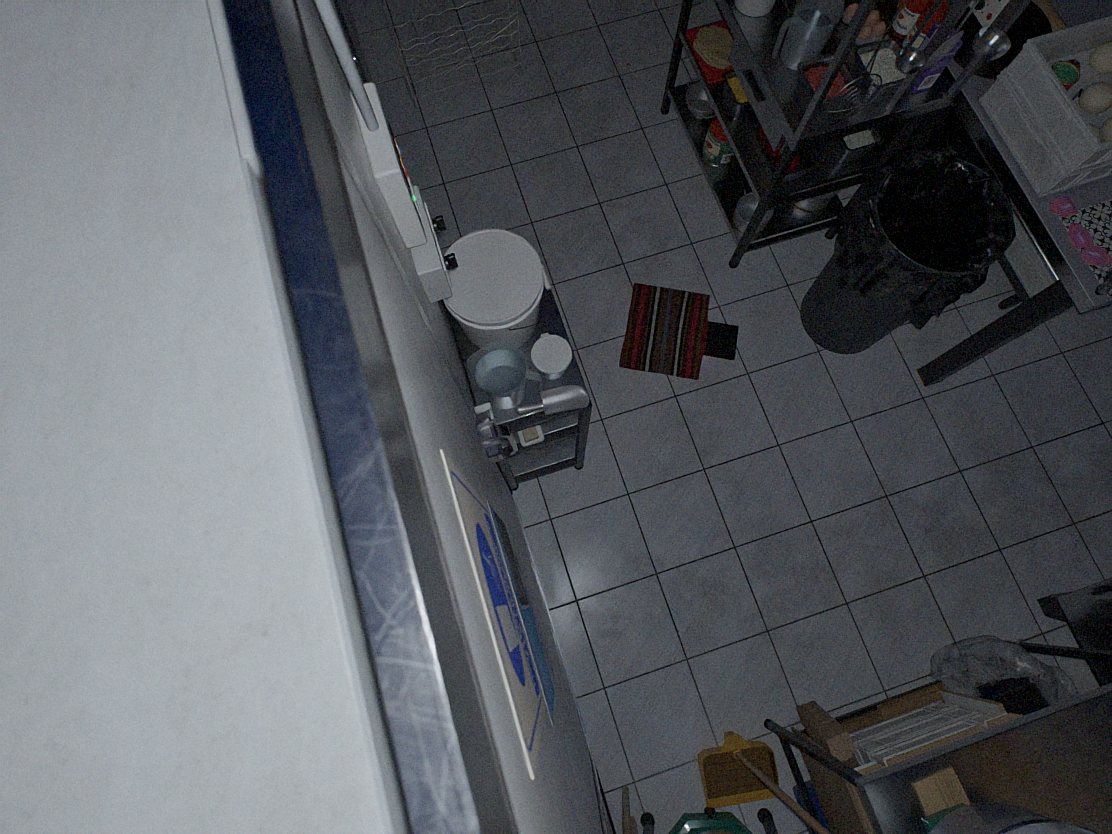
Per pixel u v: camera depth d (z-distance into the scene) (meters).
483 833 0.334
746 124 2.517
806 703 2.324
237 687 0.450
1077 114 1.777
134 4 0.622
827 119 2.071
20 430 0.503
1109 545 2.570
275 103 0.455
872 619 2.497
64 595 0.468
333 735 0.441
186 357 0.519
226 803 0.430
